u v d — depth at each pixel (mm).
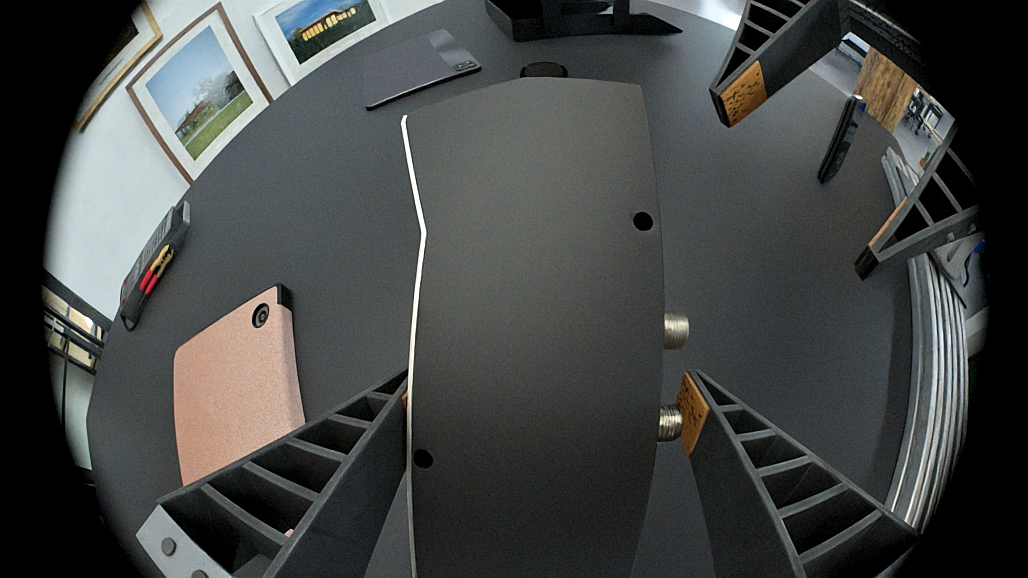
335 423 70
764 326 203
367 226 280
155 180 475
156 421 201
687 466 170
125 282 271
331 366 223
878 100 544
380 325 234
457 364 83
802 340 192
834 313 196
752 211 250
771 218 245
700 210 255
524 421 79
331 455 58
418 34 529
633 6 553
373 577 149
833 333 189
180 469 161
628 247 85
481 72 395
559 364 81
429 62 421
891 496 94
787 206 250
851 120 174
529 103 95
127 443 181
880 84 479
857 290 200
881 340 173
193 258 310
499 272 86
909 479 81
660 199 263
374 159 326
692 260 234
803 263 221
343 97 424
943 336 118
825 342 187
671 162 283
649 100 335
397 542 162
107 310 409
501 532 74
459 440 80
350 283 254
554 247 87
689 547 143
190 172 538
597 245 86
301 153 363
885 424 137
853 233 229
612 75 368
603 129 92
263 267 277
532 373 81
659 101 334
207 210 355
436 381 83
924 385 114
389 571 152
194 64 382
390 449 75
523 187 90
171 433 196
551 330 83
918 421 107
